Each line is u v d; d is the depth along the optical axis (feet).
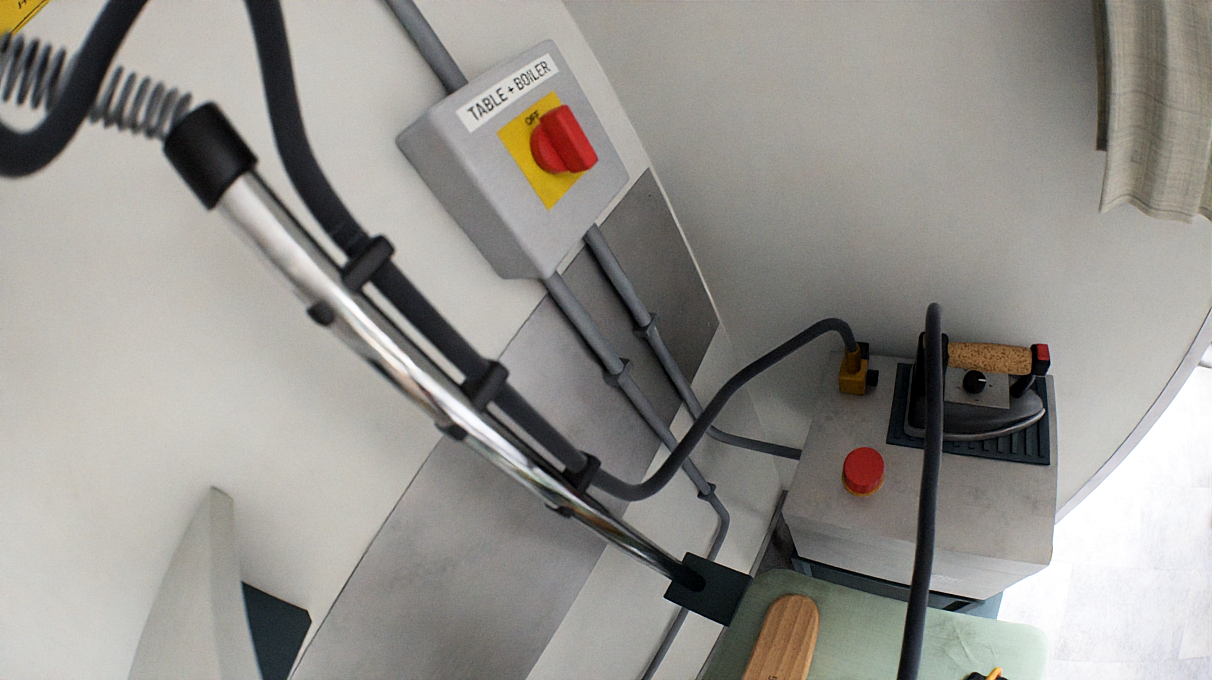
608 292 1.690
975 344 1.186
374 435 1.024
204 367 0.668
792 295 2.026
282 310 0.814
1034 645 0.663
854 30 0.932
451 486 1.211
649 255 1.879
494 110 0.939
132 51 0.361
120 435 0.488
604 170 1.266
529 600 1.493
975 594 1.356
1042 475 1.030
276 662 0.526
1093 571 1.691
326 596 0.889
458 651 1.230
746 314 2.337
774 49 1.136
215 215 0.654
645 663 2.350
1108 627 1.201
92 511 0.394
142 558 0.487
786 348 1.617
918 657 0.602
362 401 0.994
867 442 1.615
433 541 1.164
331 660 0.861
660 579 2.314
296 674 0.762
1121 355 0.924
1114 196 0.523
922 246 1.381
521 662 1.474
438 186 1.035
